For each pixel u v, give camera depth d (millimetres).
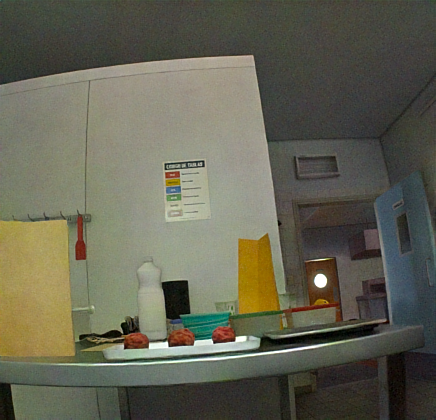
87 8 2225
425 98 3497
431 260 3346
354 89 3524
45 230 767
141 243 1856
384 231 4291
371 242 8861
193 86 2060
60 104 2020
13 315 691
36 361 591
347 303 9559
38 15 2186
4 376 566
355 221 9723
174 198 1908
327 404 3328
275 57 2992
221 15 2464
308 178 4505
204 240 1868
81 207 1888
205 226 1884
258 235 1880
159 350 622
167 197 1908
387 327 689
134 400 1681
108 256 1836
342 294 9611
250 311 1041
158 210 1895
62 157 1947
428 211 3415
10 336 676
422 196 3453
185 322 802
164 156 1960
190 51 2840
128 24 2450
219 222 1890
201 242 1865
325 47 2872
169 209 1894
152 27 2517
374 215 9240
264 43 2805
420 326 606
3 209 1873
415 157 3869
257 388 1711
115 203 1898
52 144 1963
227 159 1965
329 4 2373
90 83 2054
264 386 1714
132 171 1938
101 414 1656
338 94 3613
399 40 2746
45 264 742
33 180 1914
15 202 1884
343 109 3920
